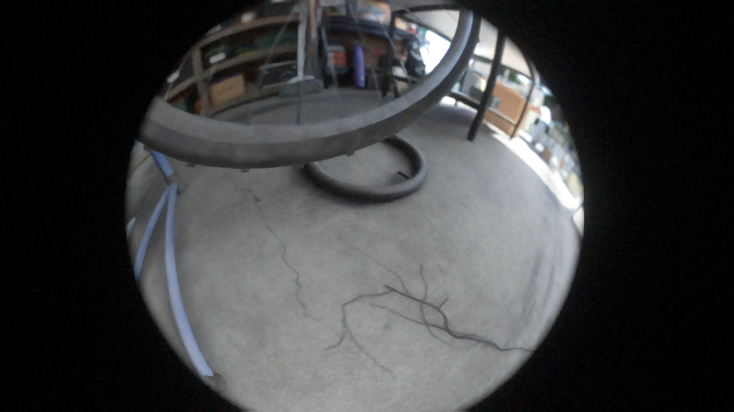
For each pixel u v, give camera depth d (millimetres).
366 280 228
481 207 344
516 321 146
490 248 264
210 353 104
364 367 141
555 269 191
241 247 243
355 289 218
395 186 319
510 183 455
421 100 216
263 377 109
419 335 170
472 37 111
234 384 82
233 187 344
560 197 521
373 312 196
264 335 156
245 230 267
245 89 1139
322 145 211
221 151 140
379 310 198
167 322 95
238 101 1093
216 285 187
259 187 346
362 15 759
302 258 244
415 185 333
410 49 1137
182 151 103
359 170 400
